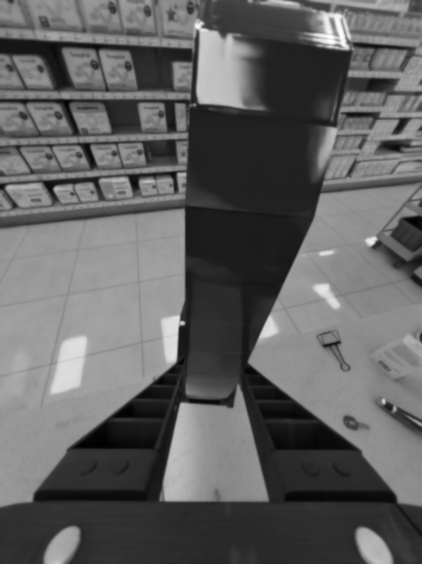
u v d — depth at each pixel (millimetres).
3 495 320
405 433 393
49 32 1391
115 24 1453
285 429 77
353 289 1824
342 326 544
